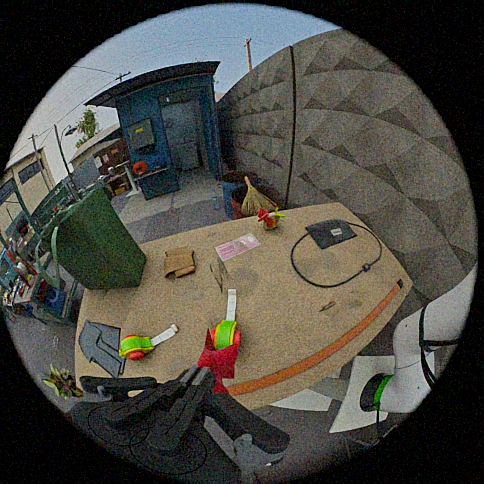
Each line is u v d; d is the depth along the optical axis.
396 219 0.377
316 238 0.482
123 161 2.541
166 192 2.688
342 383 0.295
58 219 0.246
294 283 0.379
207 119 1.934
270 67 0.585
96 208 0.246
